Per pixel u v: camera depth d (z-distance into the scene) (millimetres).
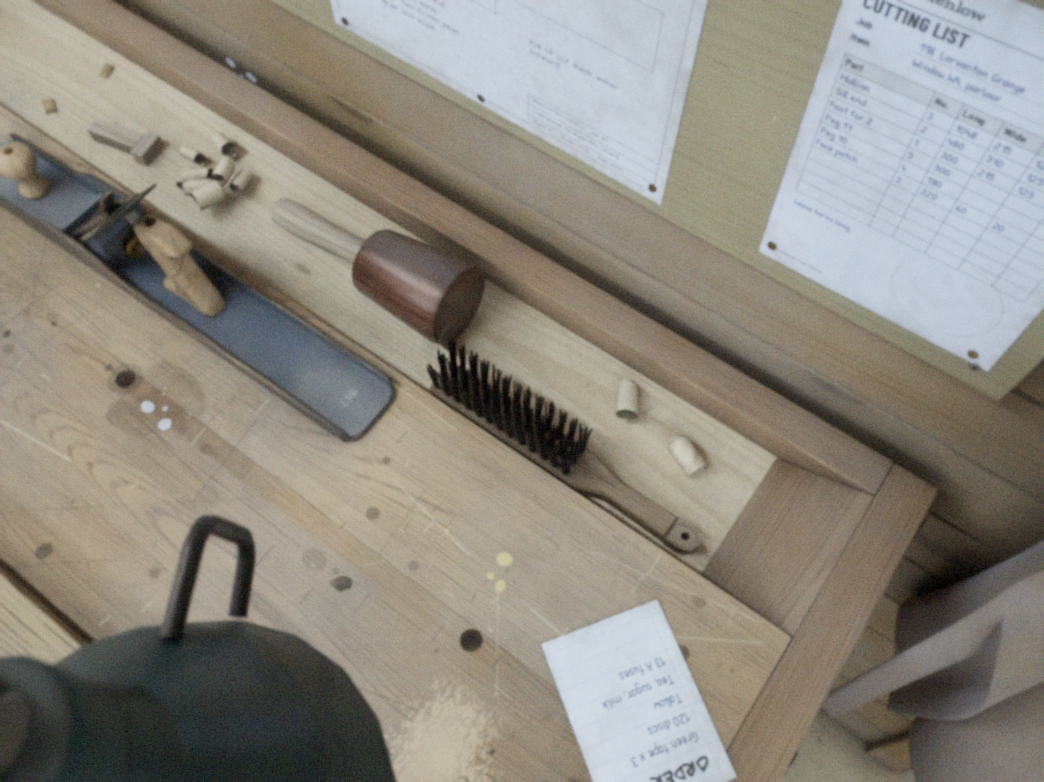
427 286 850
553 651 735
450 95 811
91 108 1068
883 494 798
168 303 888
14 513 794
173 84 1076
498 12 688
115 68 1099
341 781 297
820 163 604
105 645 300
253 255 968
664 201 737
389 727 710
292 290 947
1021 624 619
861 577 764
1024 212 536
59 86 1085
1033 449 718
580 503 796
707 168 676
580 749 702
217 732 265
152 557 774
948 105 514
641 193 746
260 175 1020
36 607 721
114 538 783
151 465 814
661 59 622
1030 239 547
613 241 862
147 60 1069
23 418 837
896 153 560
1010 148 510
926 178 561
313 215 938
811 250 673
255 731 276
